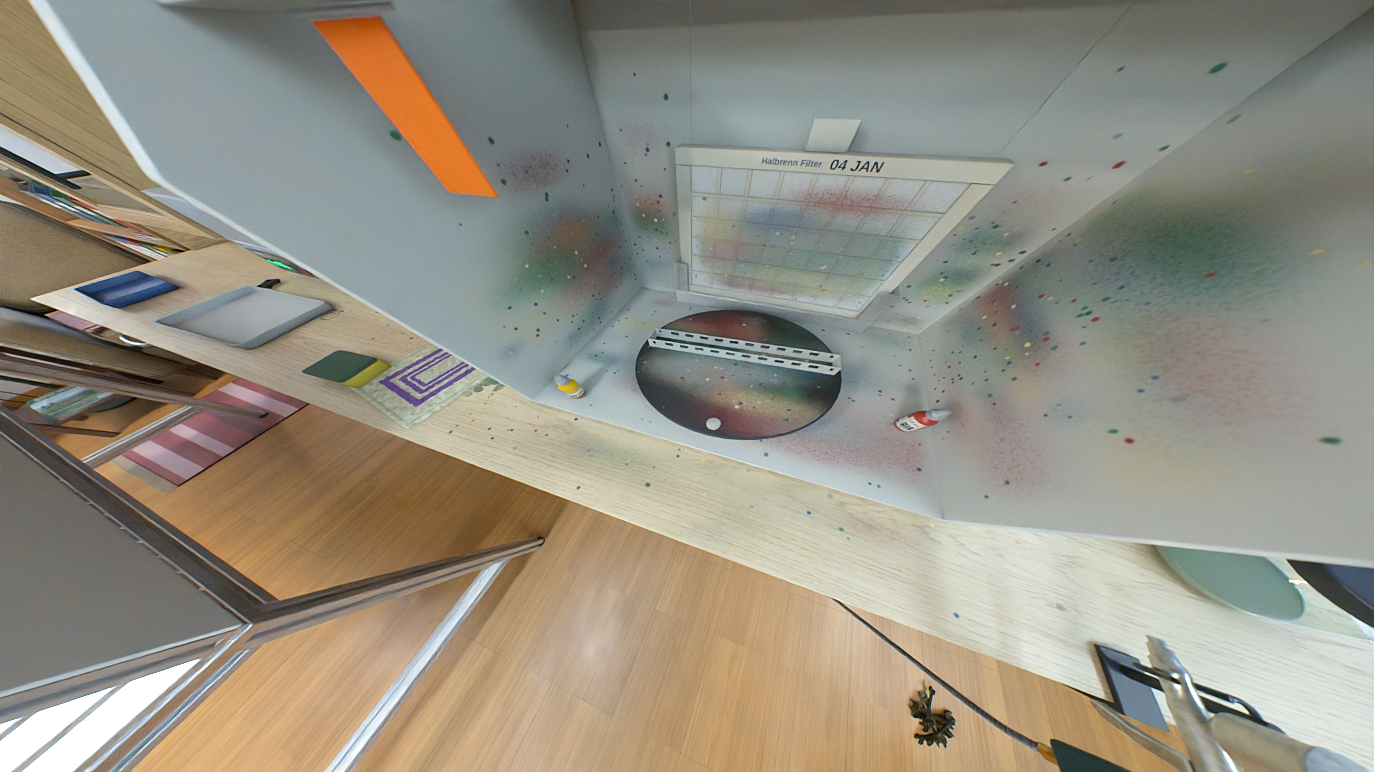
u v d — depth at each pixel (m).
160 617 0.284
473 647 0.797
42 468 0.439
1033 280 0.306
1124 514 0.176
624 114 0.320
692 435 0.367
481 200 0.247
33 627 0.242
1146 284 0.210
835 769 0.651
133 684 0.279
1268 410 0.143
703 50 0.255
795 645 0.787
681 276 0.497
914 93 0.241
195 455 1.200
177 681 0.282
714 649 0.785
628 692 0.735
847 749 0.669
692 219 0.395
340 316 0.571
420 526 1.006
